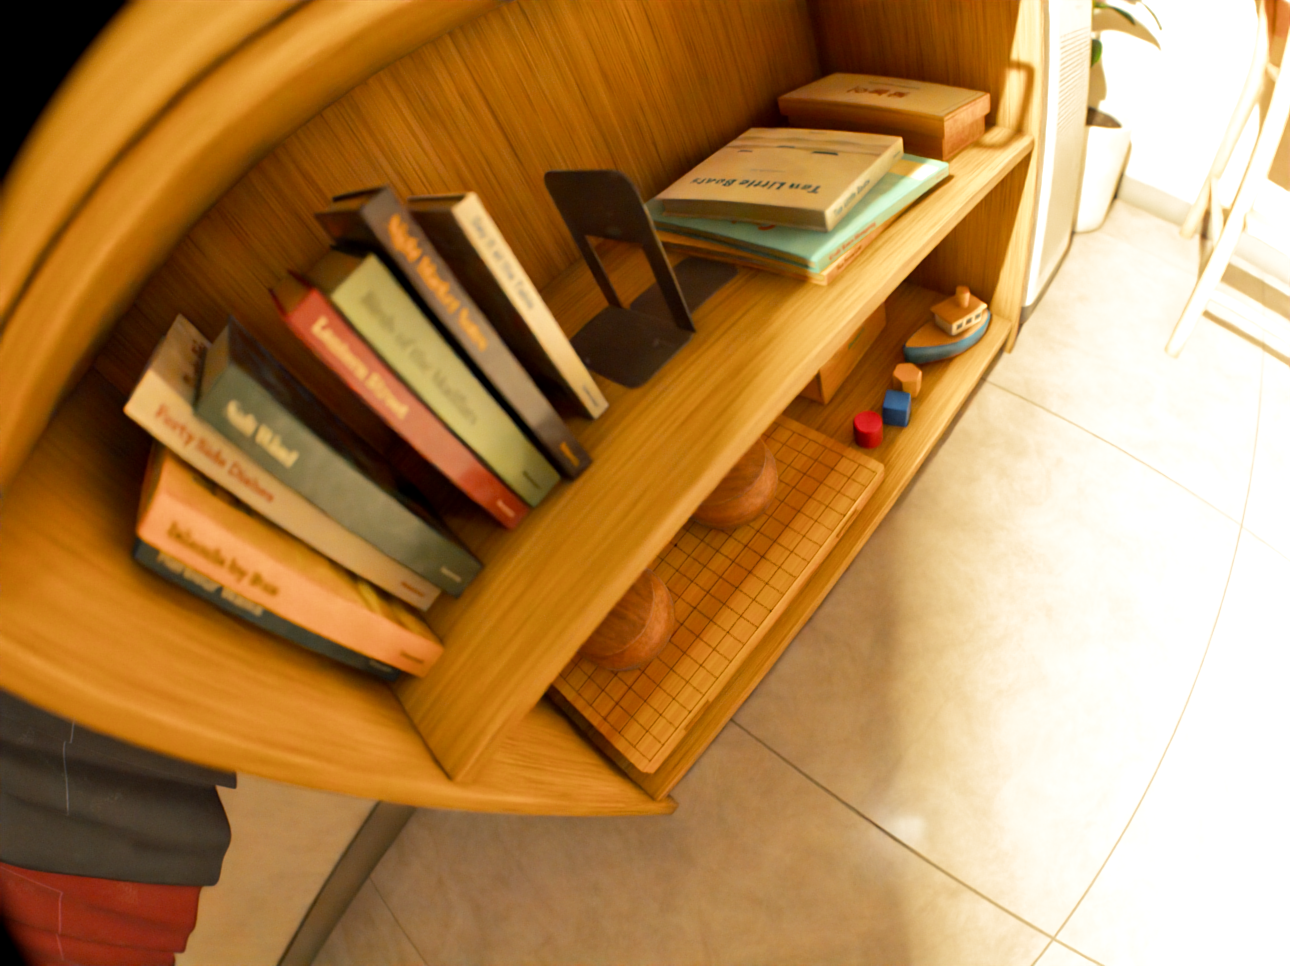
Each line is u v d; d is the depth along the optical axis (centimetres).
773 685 61.6
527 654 27.4
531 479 30.3
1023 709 53.4
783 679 61.6
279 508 19.5
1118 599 55.5
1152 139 69.5
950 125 37.1
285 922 47.5
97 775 16.3
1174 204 78.3
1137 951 36.8
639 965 49.4
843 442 65.5
